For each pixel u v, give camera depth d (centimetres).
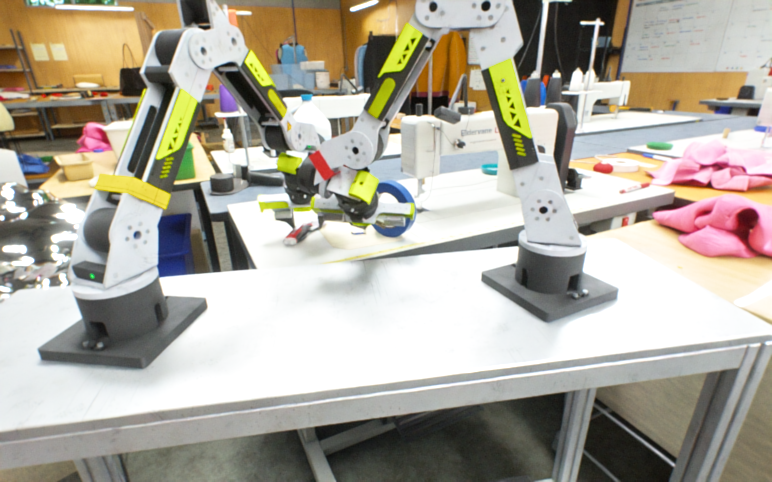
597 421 141.8
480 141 108.4
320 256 85.8
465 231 97.0
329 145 62.2
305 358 49.9
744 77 488.4
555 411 146.3
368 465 128.1
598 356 49.5
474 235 95.1
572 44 611.6
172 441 44.8
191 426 44.5
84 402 44.0
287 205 91.7
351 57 1004.8
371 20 876.4
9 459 42.5
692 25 524.6
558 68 615.6
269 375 47.3
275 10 946.0
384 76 56.1
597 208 110.8
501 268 67.5
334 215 78.7
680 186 135.1
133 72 410.8
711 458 60.9
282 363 49.2
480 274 69.0
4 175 214.8
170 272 179.0
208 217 168.3
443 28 56.9
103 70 849.4
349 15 969.0
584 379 50.9
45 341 54.3
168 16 865.1
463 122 104.2
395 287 65.6
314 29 995.2
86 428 42.3
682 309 57.9
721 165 134.6
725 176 128.4
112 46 842.4
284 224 104.3
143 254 52.4
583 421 95.4
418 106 102.9
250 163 175.0
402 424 131.9
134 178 50.4
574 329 54.1
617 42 615.1
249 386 45.7
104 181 51.7
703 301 59.7
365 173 64.1
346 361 49.2
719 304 58.9
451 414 136.1
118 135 174.7
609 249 77.1
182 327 55.4
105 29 828.6
